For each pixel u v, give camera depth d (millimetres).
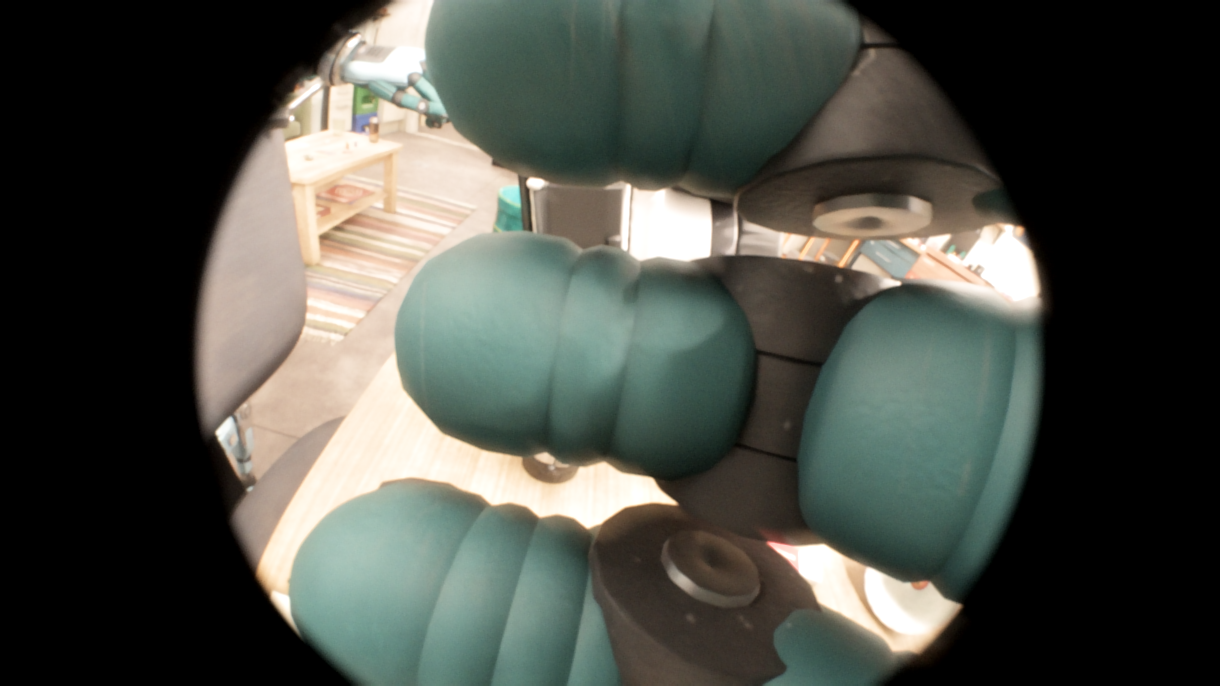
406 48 312
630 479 323
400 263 1793
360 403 292
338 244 1751
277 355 412
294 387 1071
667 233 154
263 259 351
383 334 1386
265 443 901
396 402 305
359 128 3085
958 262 2250
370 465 255
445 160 3432
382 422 286
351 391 1140
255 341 366
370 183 2467
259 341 372
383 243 1889
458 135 4482
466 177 3188
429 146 3689
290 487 443
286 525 202
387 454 267
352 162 1586
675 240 158
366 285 1572
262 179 313
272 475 454
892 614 273
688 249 160
